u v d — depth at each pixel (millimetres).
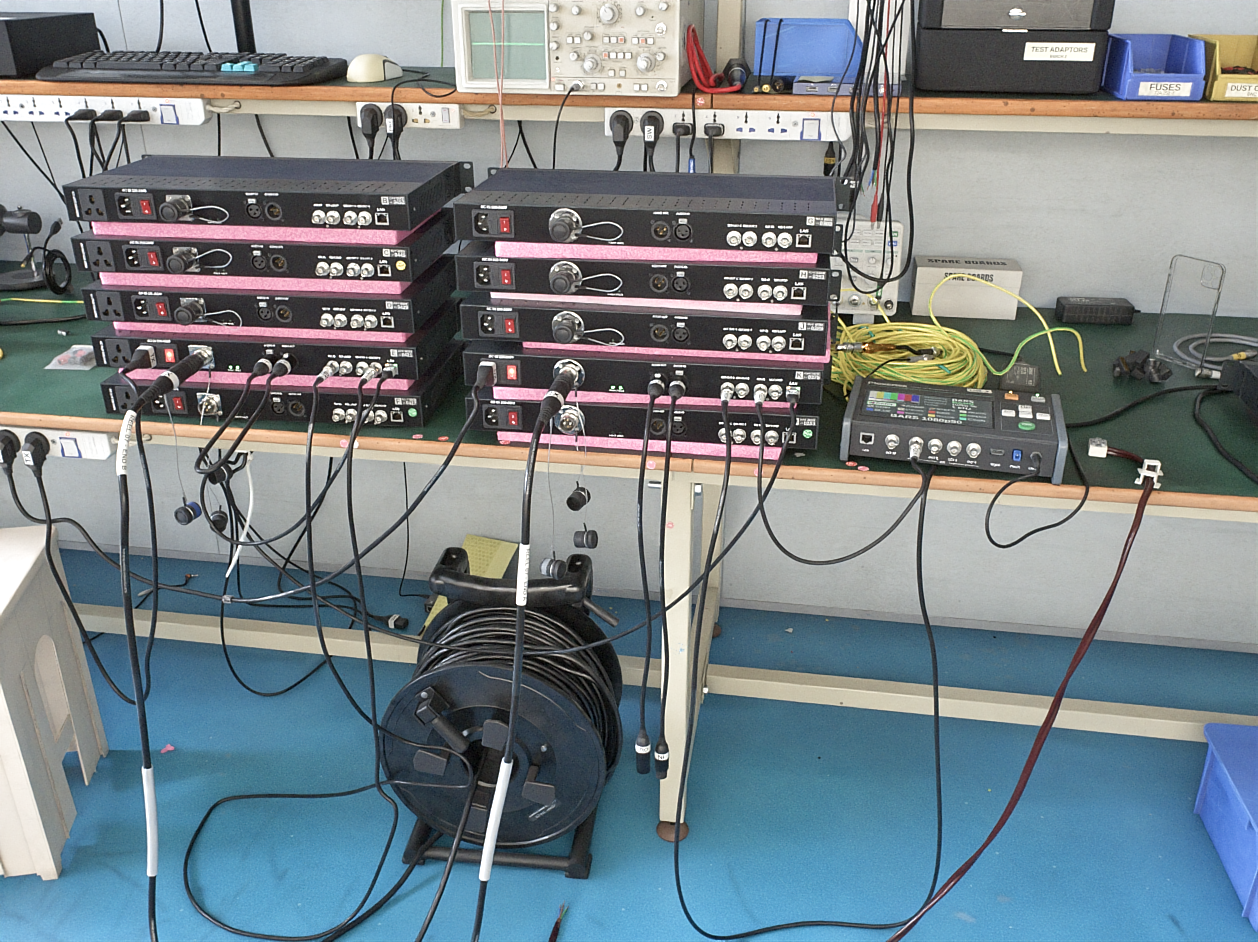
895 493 1362
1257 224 1852
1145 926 1574
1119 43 1541
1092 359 1679
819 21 1672
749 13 1844
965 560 2203
